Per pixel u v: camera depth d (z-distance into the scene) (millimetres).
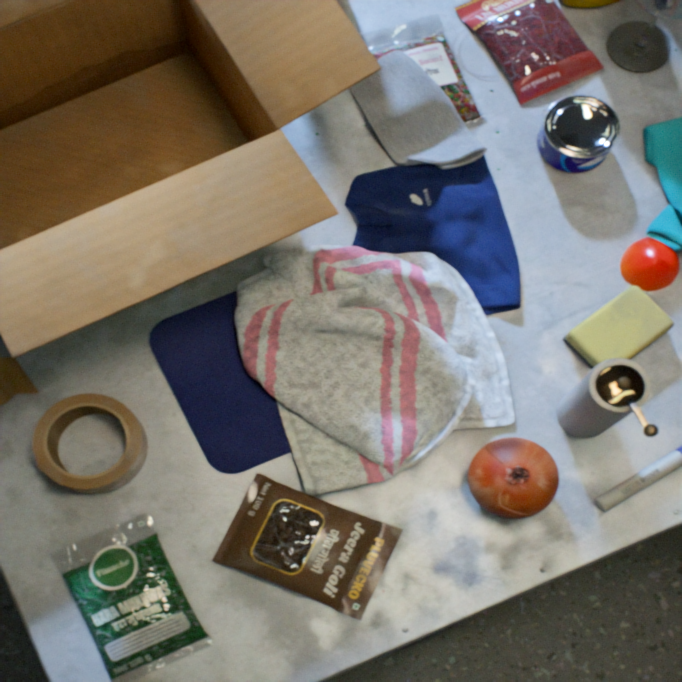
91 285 1013
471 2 1311
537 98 1284
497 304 1212
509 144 1269
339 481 1147
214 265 1013
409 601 1139
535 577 1146
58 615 1133
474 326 1199
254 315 1174
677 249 1214
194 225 1031
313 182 1041
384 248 1225
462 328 1190
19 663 1906
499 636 1923
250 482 1169
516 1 1300
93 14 1140
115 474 1122
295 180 1043
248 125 1205
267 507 1141
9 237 1232
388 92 1252
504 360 1198
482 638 1922
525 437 1183
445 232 1232
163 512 1160
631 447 1181
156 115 1271
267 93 1078
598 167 1263
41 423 1135
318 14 1071
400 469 1162
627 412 1040
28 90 1215
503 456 1107
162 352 1201
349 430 1153
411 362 1162
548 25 1283
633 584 1947
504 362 1195
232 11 1096
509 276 1217
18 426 1182
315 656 1125
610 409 1035
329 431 1161
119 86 1280
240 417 1183
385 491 1168
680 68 1295
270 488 1153
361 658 1125
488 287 1220
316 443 1172
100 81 1264
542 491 1102
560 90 1287
